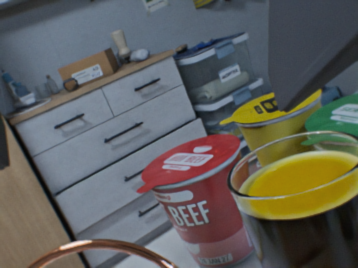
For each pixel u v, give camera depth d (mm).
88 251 1759
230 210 349
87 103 1700
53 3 2015
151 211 1897
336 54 72
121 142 1792
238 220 356
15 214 1453
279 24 91
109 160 1771
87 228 1747
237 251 364
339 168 201
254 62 2684
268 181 216
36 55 1996
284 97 97
